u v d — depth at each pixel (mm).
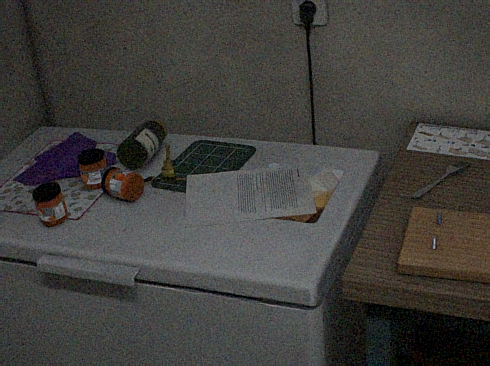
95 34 2080
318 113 1975
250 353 1634
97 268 1619
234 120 2084
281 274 1496
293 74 1935
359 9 1763
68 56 2158
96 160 1802
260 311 1551
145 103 2159
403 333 2301
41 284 1764
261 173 1808
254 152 1894
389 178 1673
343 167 1792
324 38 1843
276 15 1853
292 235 1596
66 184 1884
